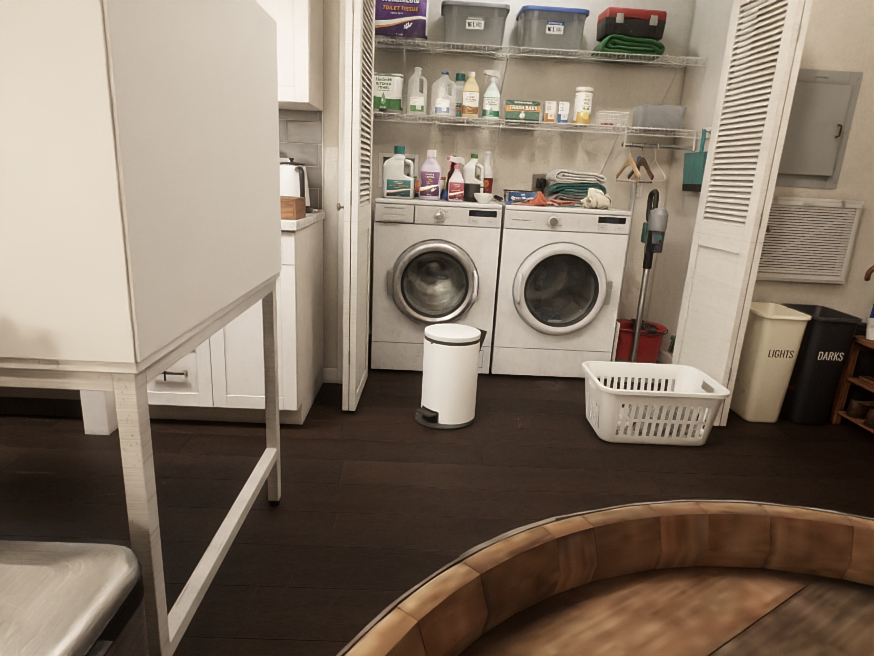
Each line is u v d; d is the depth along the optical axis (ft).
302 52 7.599
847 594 1.103
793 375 9.318
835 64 8.766
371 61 8.618
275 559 5.432
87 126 2.582
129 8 2.650
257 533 5.802
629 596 1.067
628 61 10.779
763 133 7.928
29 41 2.486
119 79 2.593
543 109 10.954
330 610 4.839
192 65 3.374
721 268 8.871
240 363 7.747
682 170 11.647
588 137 12.065
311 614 4.784
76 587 2.077
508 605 0.997
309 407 8.820
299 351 7.892
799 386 9.173
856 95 8.873
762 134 7.971
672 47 11.618
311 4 7.646
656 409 8.033
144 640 2.370
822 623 1.025
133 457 3.087
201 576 4.146
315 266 8.784
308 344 8.511
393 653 0.801
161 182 3.049
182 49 3.229
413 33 10.905
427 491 6.739
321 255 9.259
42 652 1.805
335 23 8.508
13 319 2.819
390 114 11.024
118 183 2.661
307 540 5.735
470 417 8.610
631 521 1.138
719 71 10.332
